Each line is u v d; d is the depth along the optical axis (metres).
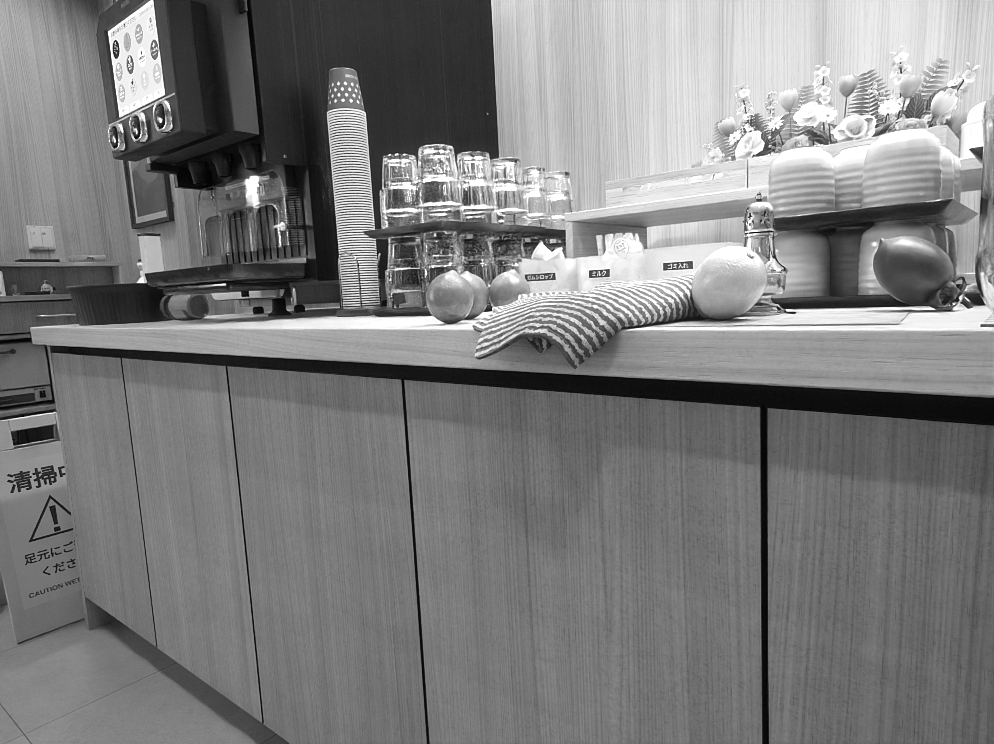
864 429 0.503
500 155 1.953
